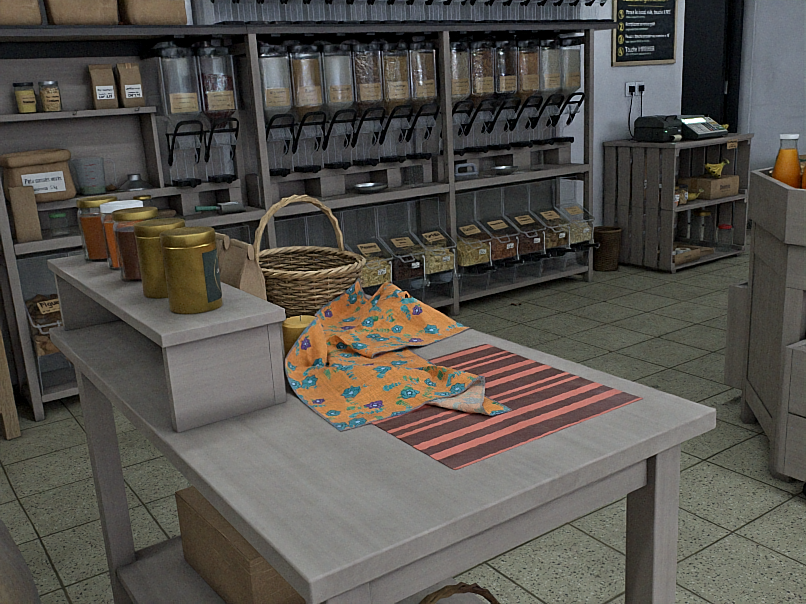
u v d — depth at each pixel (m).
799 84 5.784
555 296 4.547
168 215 3.485
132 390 1.238
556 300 4.464
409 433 1.025
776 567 1.981
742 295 2.802
